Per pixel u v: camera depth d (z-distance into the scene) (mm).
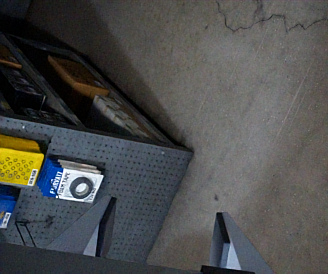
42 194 2114
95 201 2352
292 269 1964
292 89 2099
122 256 2558
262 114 2200
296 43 2118
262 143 2175
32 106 2472
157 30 2871
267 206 2103
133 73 2984
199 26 2603
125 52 3082
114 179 2350
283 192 2054
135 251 2582
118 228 2475
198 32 2602
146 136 2540
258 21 2300
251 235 2143
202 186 2409
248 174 2207
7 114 2032
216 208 2319
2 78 2555
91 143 2221
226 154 2324
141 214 2502
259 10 2305
